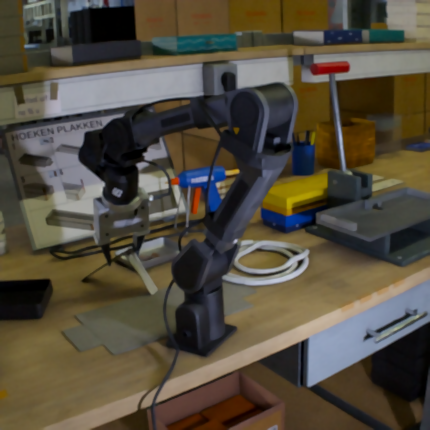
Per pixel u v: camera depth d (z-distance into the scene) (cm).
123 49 141.4
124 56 142.0
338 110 139.5
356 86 476.0
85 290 116.9
